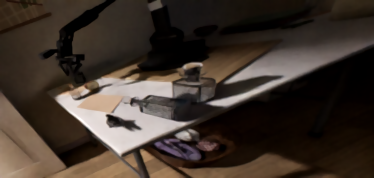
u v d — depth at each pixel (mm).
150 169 757
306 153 594
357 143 567
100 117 395
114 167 840
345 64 478
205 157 712
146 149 874
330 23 418
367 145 552
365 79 791
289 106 803
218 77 360
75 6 676
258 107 866
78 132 1054
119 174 791
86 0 675
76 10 685
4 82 762
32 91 822
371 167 499
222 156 599
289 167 573
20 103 839
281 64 332
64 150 1090
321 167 542
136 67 638
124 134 305
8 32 661
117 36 790
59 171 953
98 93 544
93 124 377
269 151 645
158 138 271
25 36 685
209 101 306
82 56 405
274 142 670
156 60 540
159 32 499
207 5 830
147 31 817
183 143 795
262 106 863
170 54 496
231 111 907
